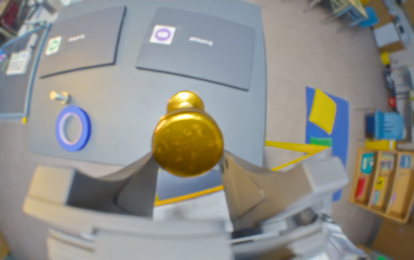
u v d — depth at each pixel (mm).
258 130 418
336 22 1757
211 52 372
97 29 317
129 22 352
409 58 1312
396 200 1009
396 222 1432
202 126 113
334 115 1554
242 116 410
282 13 1541
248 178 79
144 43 343
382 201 1277
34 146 305
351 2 981
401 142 1759
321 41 1656
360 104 1828
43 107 311
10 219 896
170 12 351
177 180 1058
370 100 1912
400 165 993
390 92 2210
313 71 1614
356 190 1701
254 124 416
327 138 1581
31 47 321
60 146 327
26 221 1004
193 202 373
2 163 922
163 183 1042
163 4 366
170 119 109
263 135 421
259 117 418
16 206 969
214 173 1099
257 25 415
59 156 327
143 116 369
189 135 114
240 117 409
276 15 1525
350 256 136
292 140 1563
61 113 306
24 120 380
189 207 372
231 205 112
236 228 104
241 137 410
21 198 1009
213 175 1098
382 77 2097
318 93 1514
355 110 1793
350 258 133
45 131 315
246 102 411
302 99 1581
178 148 117
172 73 366
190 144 117
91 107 344
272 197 57
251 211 78
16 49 287
